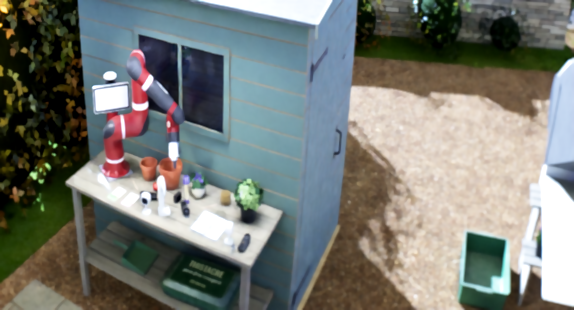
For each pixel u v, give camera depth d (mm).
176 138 3780
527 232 3909
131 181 3972
